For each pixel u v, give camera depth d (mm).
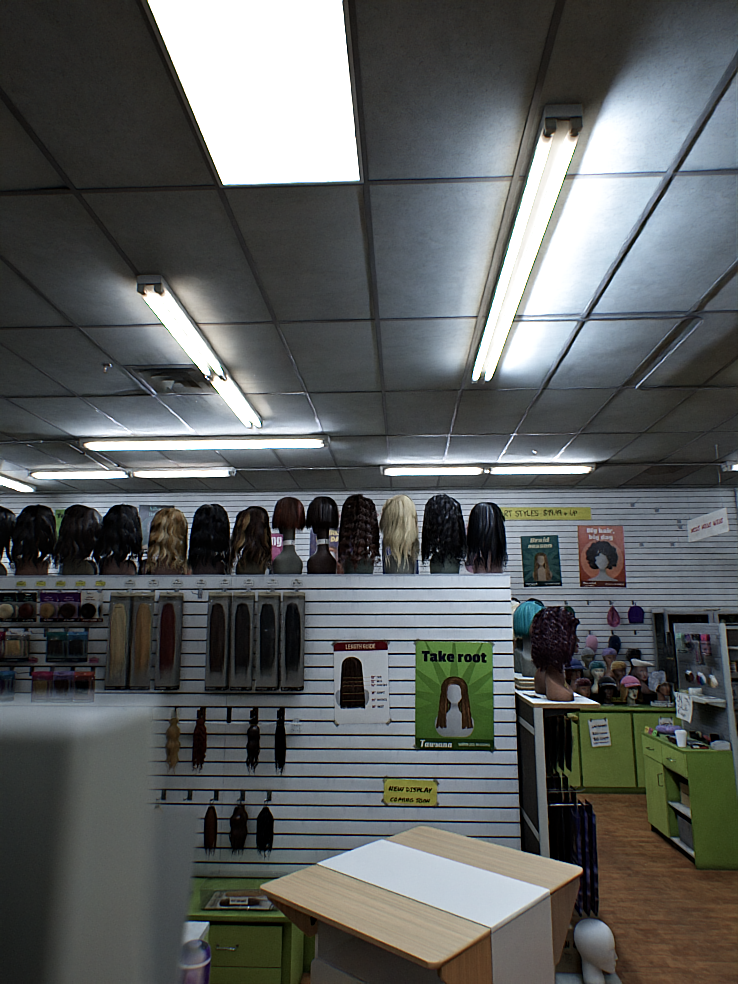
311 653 3817
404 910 2194
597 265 3251
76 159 2505
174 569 4096
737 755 5069
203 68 2088
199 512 4100
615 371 4632
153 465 7386
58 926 103
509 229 2950
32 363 4466
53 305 3639
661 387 4936
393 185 2652
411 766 3659
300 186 2652
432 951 1922
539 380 4804
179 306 3594
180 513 4179
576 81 2137
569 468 7270
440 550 3961
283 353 4300
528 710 3417
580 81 2137
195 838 340
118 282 3391
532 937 2232
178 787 3694
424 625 3806
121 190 2678
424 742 3678
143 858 136
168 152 2467
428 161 2512
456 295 3545
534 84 2152
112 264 3226
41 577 3965
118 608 3769
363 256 3163
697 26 1937
